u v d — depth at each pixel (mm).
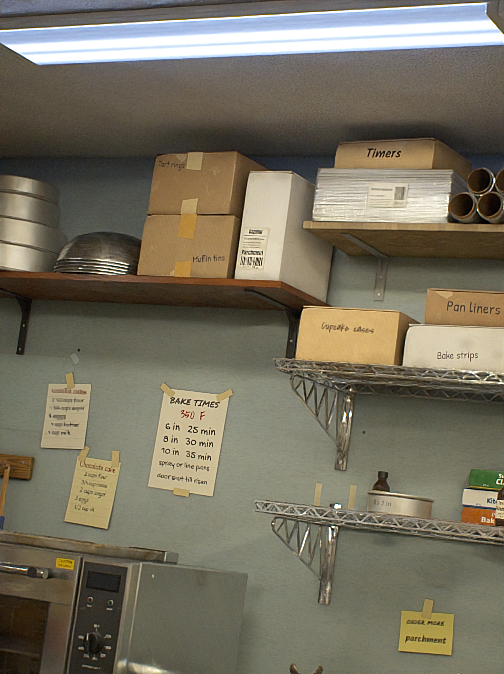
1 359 4563
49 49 3399
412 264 4000
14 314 4572
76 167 4568
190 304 4252
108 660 3432
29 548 3636
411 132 3847
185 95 3788
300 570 3985
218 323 4239
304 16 3029
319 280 4032
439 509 3840
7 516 4446
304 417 4062
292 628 3965
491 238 3664
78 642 3477
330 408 4032
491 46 3158
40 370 4489
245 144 4168
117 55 3377
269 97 3712
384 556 3884
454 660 3749
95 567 3493
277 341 4143
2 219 4257
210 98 3785
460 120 3692
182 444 4217
